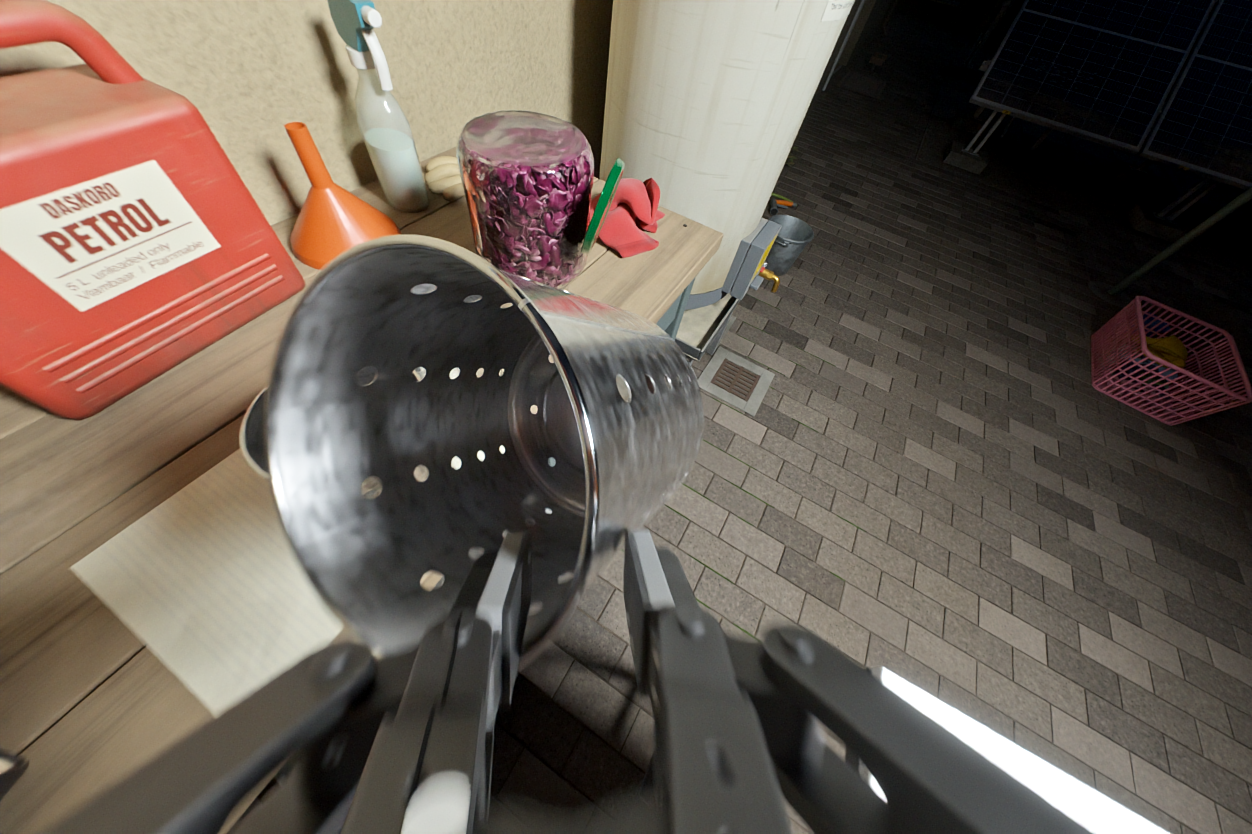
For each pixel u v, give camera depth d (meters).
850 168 3.139
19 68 0.372
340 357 0.141
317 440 0.143
